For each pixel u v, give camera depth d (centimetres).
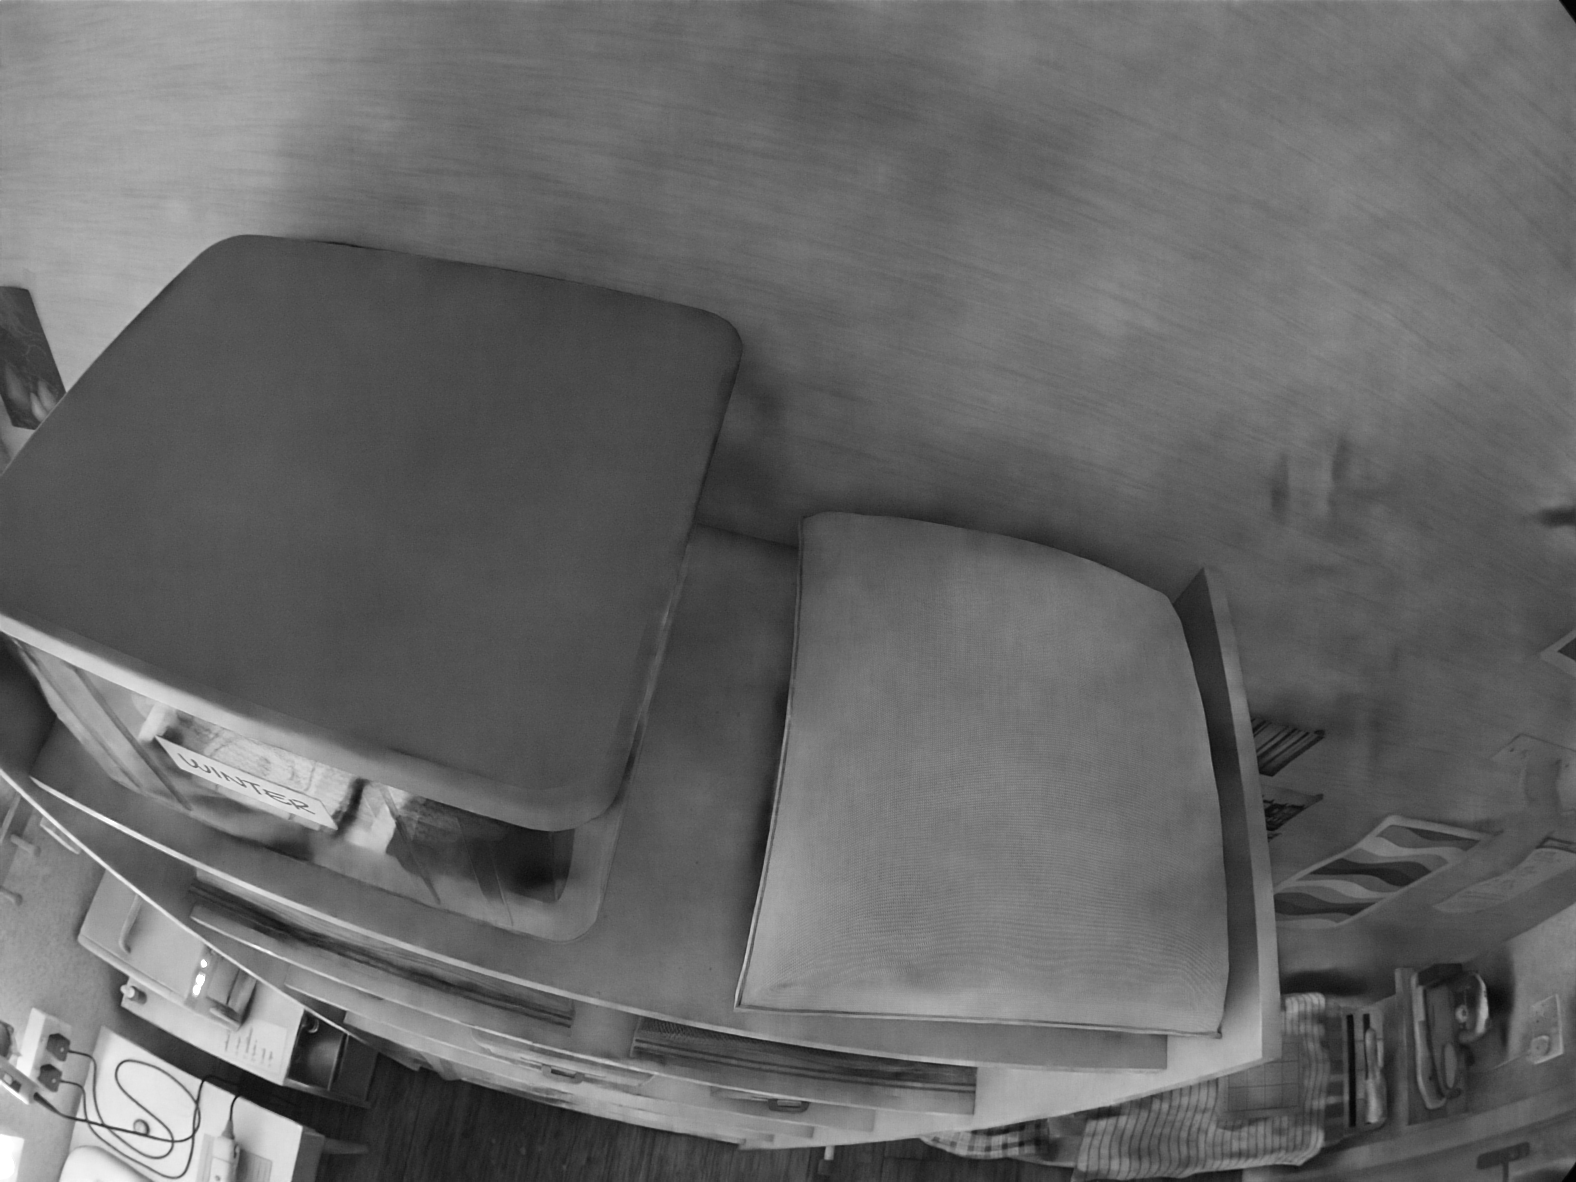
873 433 58.6
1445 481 50.9
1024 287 47.8
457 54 40.0
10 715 39.7
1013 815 41.1
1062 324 49.3
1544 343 39.6
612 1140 177.2
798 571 58.3
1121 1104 124.6
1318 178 37.5
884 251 47.7
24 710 41.3
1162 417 53.1
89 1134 89.3
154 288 54.5
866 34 37.4
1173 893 41.2
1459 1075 127.8
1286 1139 121.5
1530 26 24.6
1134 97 37.2
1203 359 48.9
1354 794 87.1
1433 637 64.0
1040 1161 117.0
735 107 41.8
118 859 54.5
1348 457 51.8
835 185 44.8
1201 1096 126.6
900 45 37.6
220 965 119.1
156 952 99.0
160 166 45.5
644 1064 71.2
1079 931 39.6
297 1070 138.3
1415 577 59.0
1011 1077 68.8
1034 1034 48.0
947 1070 71.5
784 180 45.0
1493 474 49.1
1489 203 34.3
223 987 117.0
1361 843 94.8
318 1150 112.8
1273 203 39.6
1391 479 52.2
